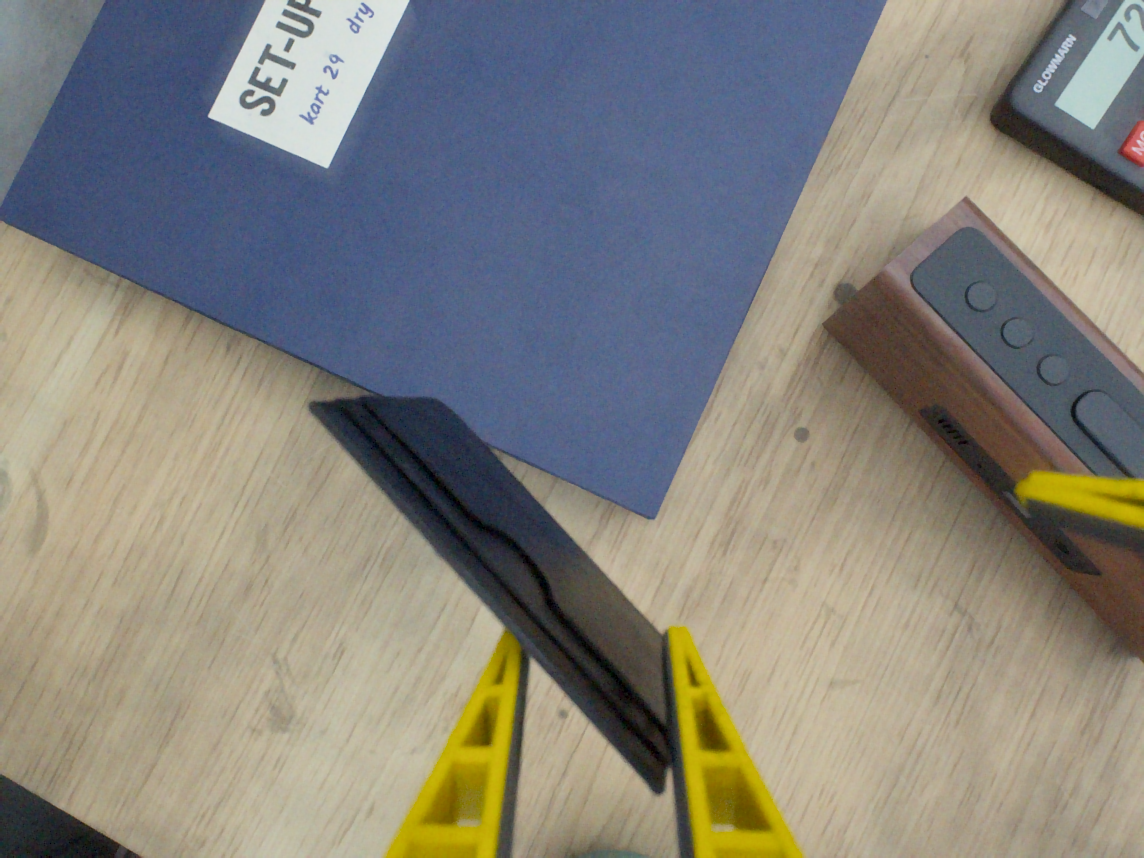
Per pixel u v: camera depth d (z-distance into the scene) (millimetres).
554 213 350
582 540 381
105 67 370
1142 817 354
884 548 372
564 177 351
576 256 347
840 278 384
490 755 140
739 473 379
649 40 354
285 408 396
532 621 163
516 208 351
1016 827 357
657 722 171
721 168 347
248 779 381
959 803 359
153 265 360
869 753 364
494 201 352
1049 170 383
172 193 362
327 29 364
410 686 380
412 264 352
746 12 352
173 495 396
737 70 350
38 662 393
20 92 462
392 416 186
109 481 399
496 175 353
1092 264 377
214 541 393
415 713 379
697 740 142
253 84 364
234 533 392
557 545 208
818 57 348
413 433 187
